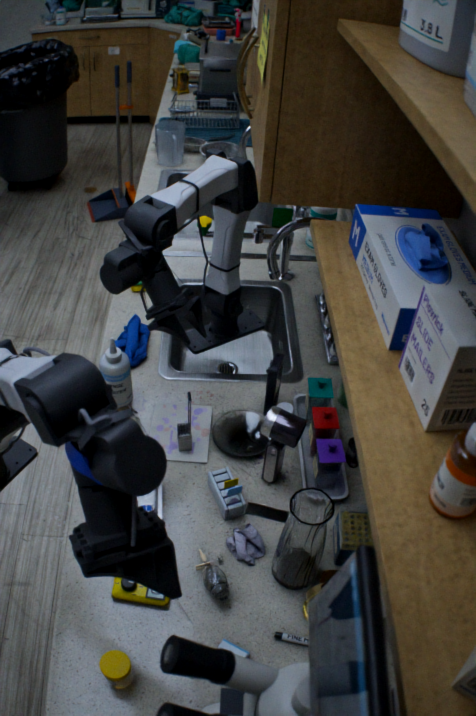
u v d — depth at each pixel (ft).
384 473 1.909
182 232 7.004
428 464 1.944
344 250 2.836
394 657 1.501
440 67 1.727
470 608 1.573
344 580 1.520
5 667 5.490
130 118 10.763
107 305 9.752
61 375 1.927
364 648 1.313
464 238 3.048
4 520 6.778
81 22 13.265
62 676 2.806
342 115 2.705
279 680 1.698
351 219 5.439
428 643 1.496
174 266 5.419
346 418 4.236
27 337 9.088
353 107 2.676
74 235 11.236
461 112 1.442
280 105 2.689
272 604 3.210
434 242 2.407
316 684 1.511
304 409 4.187
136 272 3.372
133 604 3.150
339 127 2.750
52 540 6.657
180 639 1.628
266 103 2.720
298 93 2.625
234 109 7.989
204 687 2.841
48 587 6.228
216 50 8.108
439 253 2.413
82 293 9.946
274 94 2.632
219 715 1.545
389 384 2.203
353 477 3.871
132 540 1.992
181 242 5.713
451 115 1.409
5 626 5.828
